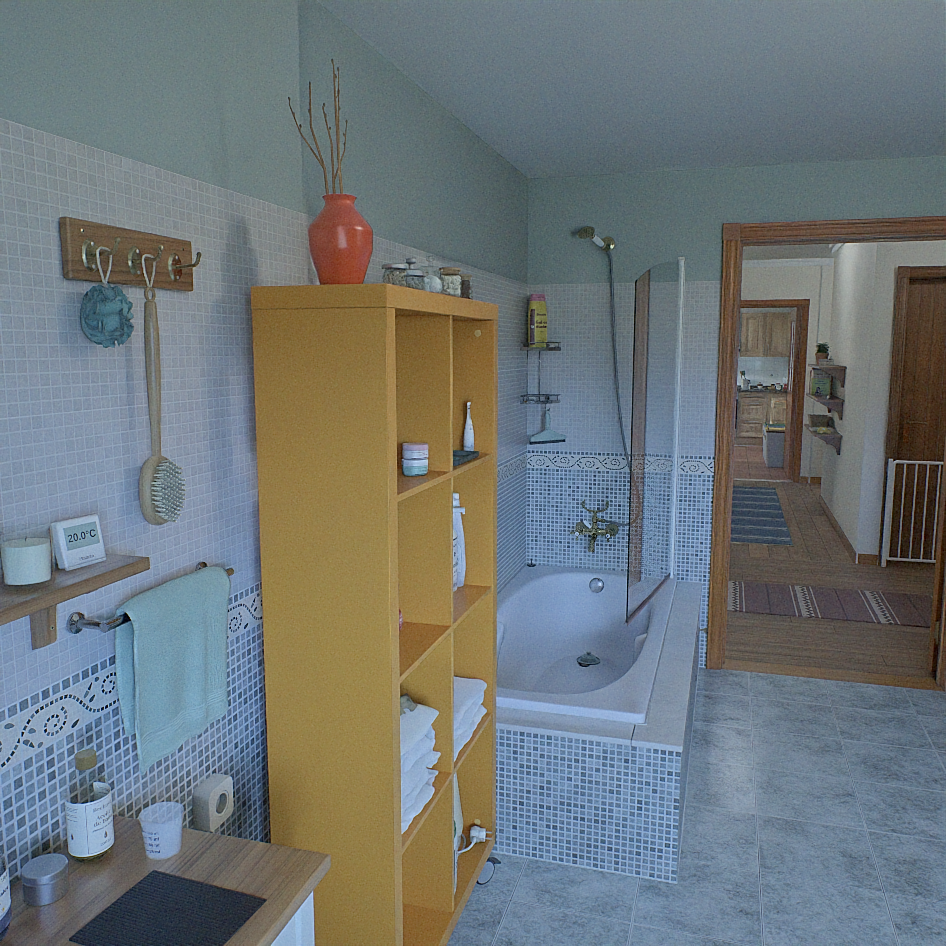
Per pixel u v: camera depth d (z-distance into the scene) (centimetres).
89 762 124.8
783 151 357.5
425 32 223.2
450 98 282.0
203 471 165.0
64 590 111.5
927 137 333.7
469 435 228.4
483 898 244.1
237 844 130.7
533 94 277.5
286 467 167.6
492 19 214.3
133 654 139.4
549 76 259.2
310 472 166.3
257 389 167.1
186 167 157.4
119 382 141.3
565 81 264.0
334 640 169.8
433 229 287.3
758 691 391.7
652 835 251.3
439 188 291.4
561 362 421.0
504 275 378.6
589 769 254.1
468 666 244.3
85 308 128.4
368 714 169.9
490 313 224.7
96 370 136.0
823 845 270.2
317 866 125.1
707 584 415.4
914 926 232.4
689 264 398.6
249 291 178.1
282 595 171.8
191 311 159.3
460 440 235.8
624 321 409.7
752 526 753.0
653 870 252.7
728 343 395.9
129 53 141.5
